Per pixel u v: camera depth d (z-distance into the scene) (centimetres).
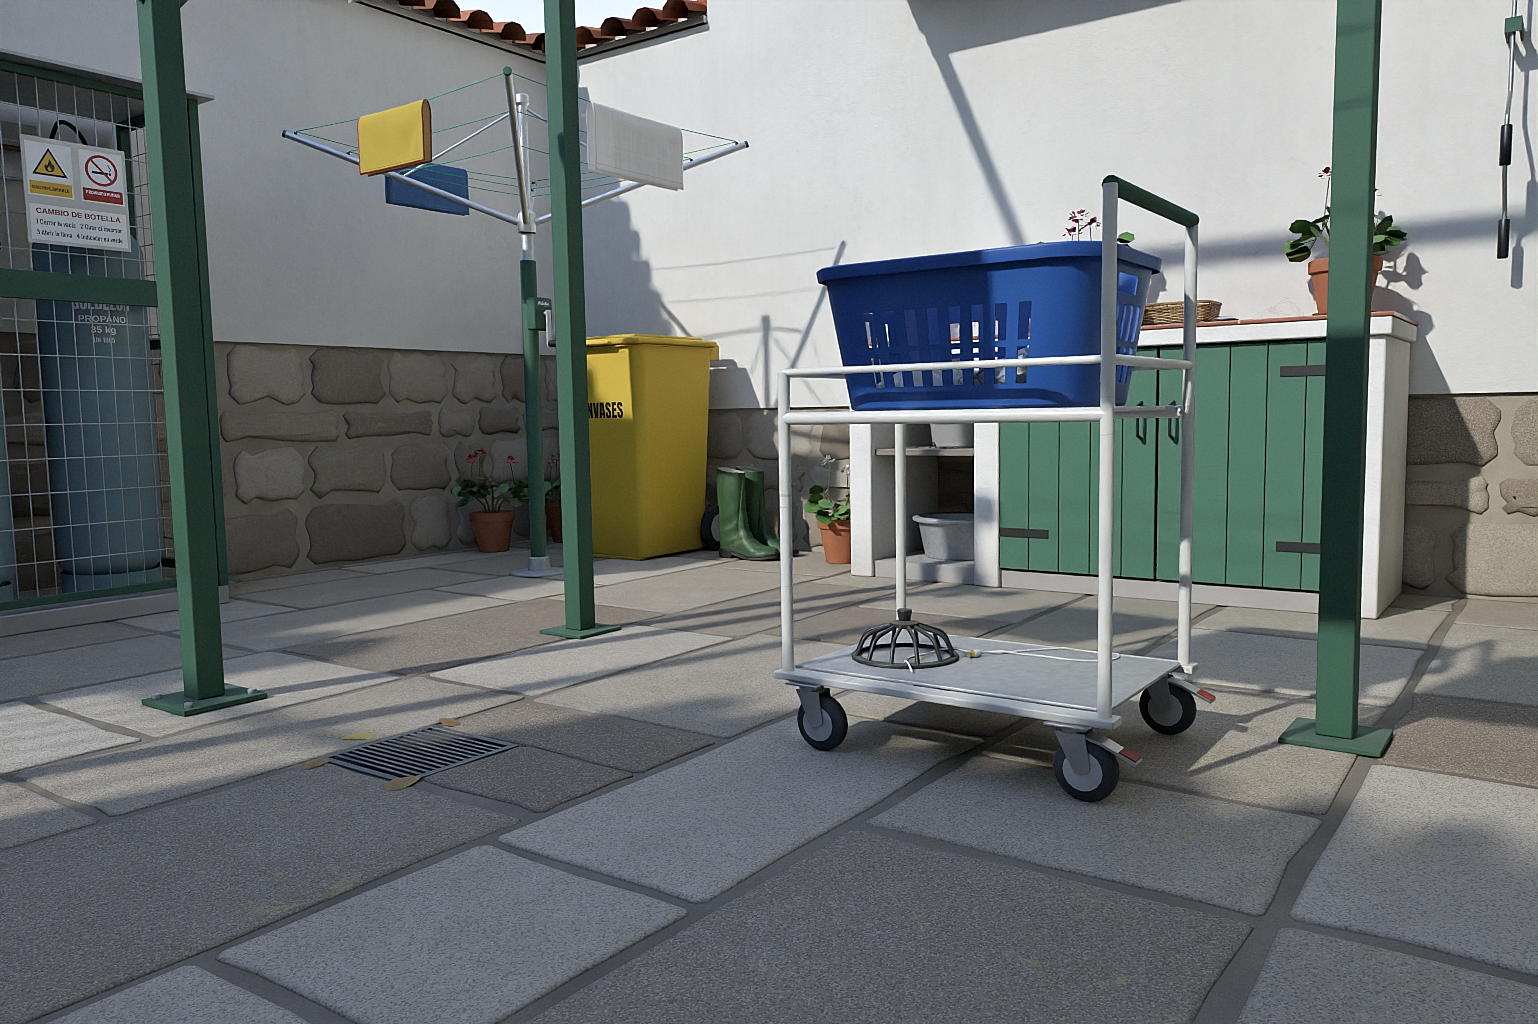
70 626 333.1
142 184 378.9
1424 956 122.7
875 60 443.5
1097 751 168.1
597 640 299.1
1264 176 364.6
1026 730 209.1
